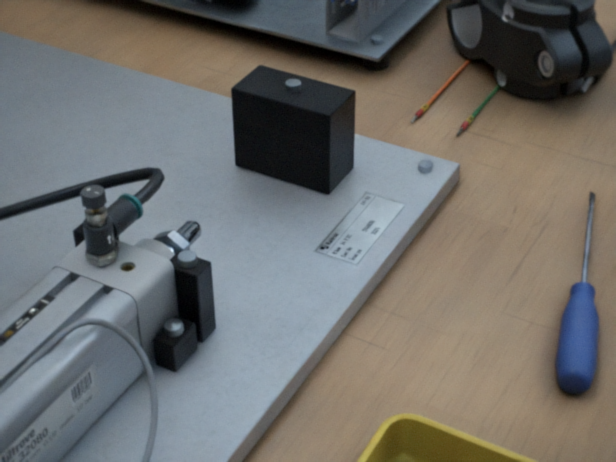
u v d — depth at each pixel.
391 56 0.730
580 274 0.546
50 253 0.542
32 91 0.669
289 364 0.479
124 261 0.465
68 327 0.424
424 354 0.501
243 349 0.486
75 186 0.507
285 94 0.567
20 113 0.648
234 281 0.524
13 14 0.780
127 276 0.457
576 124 0.660
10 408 0.398
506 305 0.528
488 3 0.679
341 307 0.509
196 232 0.515
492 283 0.541
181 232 0.511
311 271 0.530
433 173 0.597
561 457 0.452
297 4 0.754
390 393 0.481
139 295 0.451
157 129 0.634
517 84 0.676
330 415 0.471
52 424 0.422
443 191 0.592
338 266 0.533
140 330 0.459
